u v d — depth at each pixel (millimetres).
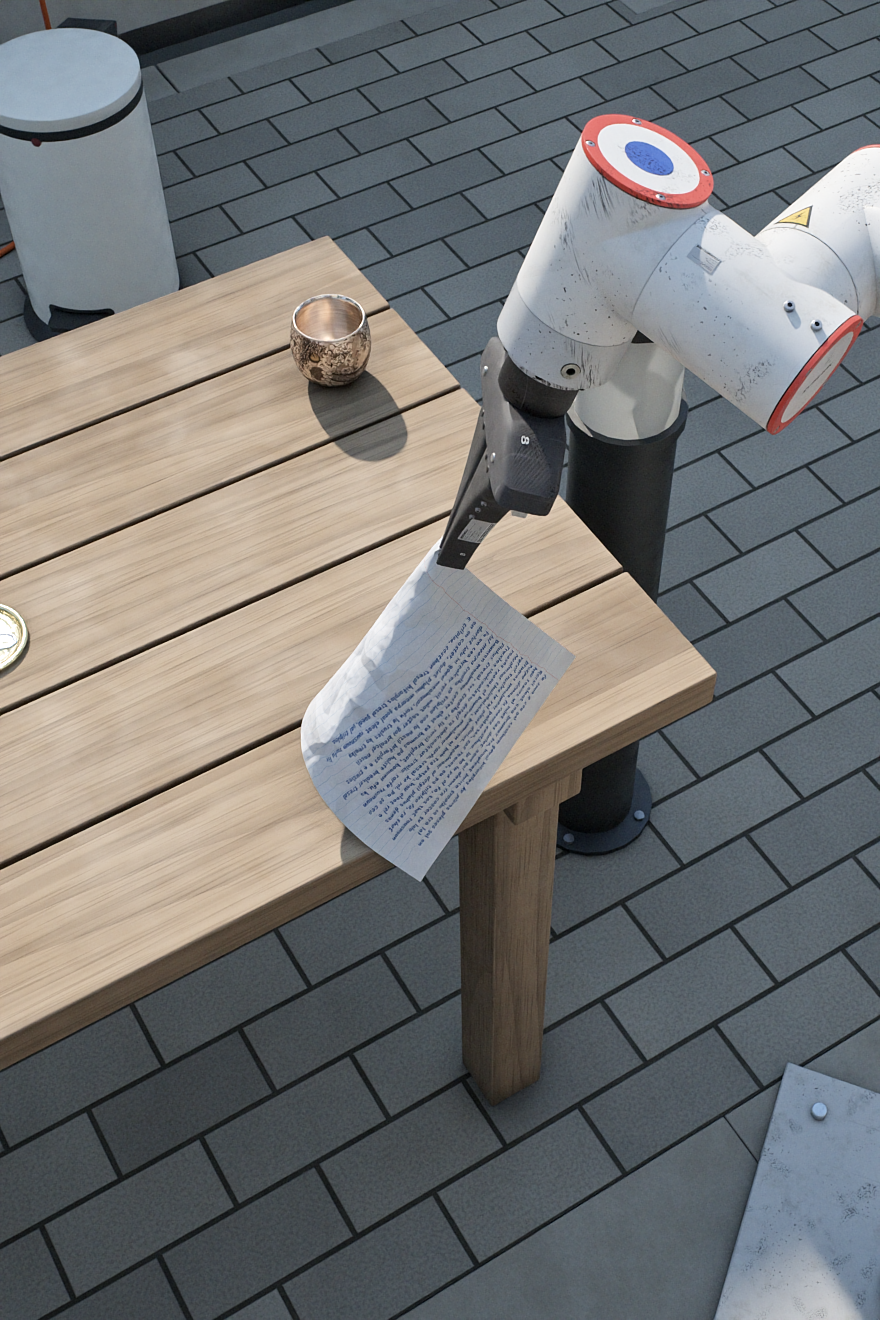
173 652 1393
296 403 1583
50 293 2719
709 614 2409
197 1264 1827
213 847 1272
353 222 2988
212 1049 1987
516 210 3009
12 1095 1951
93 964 1210
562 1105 1941
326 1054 1982
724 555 2481
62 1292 1809
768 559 2476
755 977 2044
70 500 1503
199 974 2049
